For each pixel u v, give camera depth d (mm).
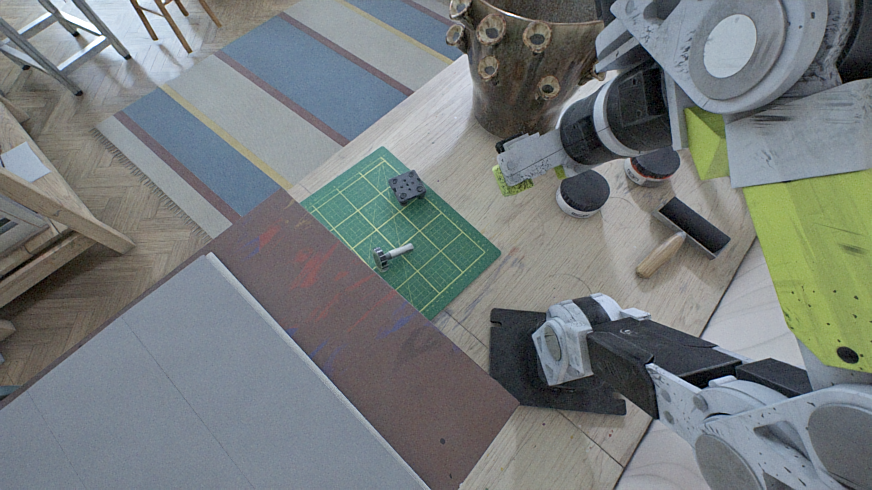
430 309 513
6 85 1908
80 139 1750
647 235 571
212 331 281
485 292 529
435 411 265
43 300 1399
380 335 289
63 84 1804
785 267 134
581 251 558
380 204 589
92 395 259
